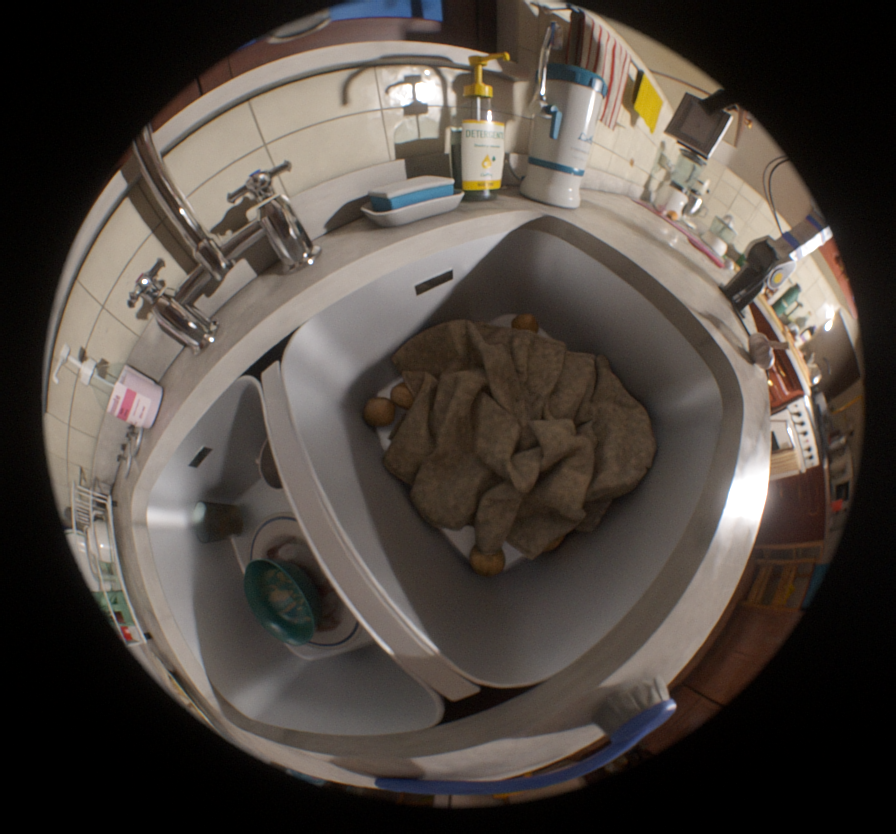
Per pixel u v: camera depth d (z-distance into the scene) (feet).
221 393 0.463
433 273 0.749
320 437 0.496
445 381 0.878
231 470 0.687
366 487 0.554
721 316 0.454
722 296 0.547
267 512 0.819
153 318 0.269
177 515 0.419
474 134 0.407
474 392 0.811
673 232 0.958
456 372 0.861
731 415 0.329
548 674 0.177
